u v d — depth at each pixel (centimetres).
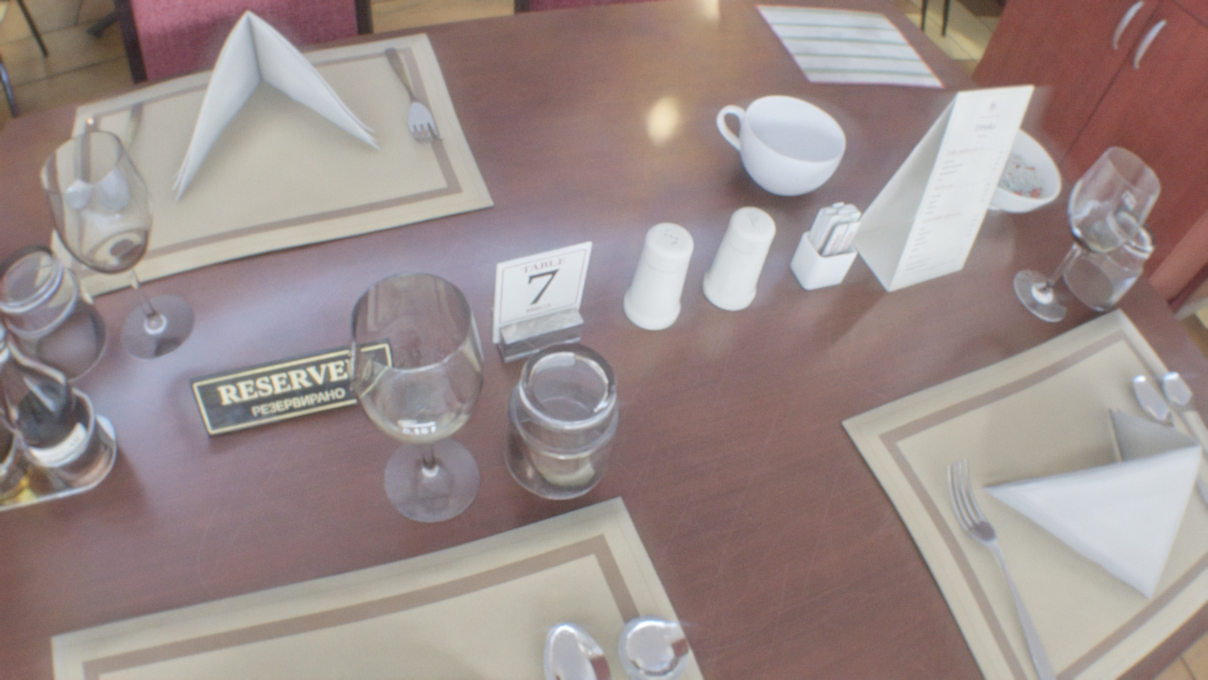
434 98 77.1
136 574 45.3
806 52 93.1
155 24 94.2
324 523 50.0
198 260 61.0
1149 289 77.3
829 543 54.1
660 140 78.1
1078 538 54.2
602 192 72.3
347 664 44.5
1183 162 136.5
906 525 55.7
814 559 53.2
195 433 52.3
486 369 59.1
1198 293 182.7
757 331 64.9
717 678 47.4
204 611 44.6
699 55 88.9
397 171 70.2
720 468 56.7
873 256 72.3
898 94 91.0
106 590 44.2
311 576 47.7
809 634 49.8
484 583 48.9
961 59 251.8
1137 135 146.4
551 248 67.3
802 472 57.4
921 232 65.7
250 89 73.0
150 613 44.0
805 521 55.0
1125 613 52.3
